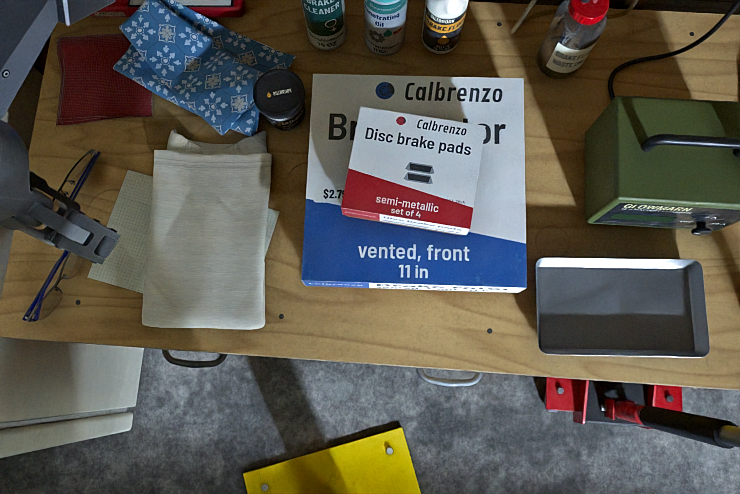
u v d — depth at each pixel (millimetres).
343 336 930
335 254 874
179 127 1004
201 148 990
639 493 1680
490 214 881
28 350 1181
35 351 1205
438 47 995
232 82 978
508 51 1017
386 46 992
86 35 1028
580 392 1629
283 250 959
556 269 933
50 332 941
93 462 1729
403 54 1021
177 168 971
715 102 844
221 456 1724
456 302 936
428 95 919
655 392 1586
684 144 799
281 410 1746
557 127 989
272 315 939
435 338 926
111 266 959
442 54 1019
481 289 890
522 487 1690
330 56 1023
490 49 1019
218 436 1735
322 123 914
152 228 948
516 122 908
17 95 1096
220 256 935
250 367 1772
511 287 861
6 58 350
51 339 939
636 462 1696
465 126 847
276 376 1765
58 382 1298
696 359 911
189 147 987
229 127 972
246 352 928
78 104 1007
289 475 1698
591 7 850
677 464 1693
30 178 406
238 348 930
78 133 1006
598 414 1611
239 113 971
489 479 1696
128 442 1738
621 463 1697
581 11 849
